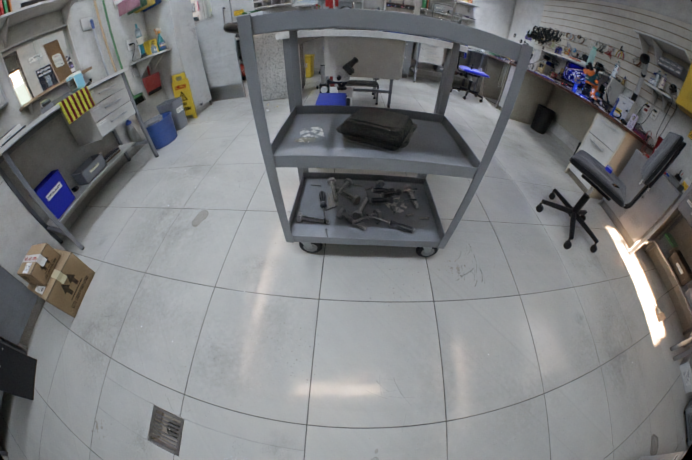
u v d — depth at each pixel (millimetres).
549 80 1517
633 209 869
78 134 900
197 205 1149
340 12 299
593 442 269
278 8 2670
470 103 2640
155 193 1235
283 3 2466
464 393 560
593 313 664
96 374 465
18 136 324
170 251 928
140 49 1229
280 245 977
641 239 804
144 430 391
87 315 625
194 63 1886
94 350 529
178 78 1822
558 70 1763
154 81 1653
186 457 372
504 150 1702
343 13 301
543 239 1003
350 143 666
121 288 759
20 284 407
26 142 506
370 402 567
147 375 536
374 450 459
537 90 2009
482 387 564
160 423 430
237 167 1397
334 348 690
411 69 3231
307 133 713
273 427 500
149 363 569
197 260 905
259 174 1336
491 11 2326
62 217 800
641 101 744
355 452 456
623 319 589
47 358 393
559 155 1830
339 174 1071
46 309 557
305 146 652
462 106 2475
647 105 677
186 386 547
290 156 553
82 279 690
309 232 864
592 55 1153
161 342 635
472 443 436
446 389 578
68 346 488
